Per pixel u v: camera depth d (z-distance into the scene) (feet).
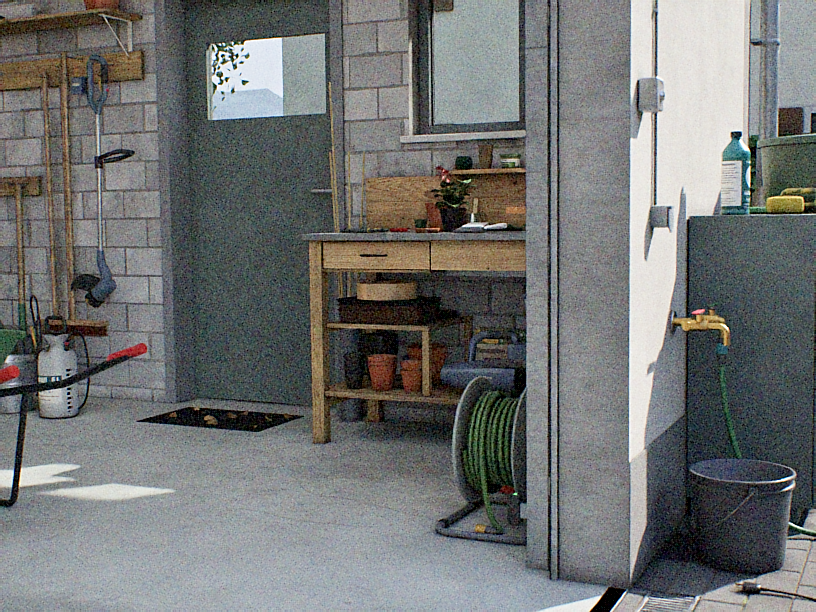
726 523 9.222
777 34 14.470
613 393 8.807
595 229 8.762
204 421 16.301
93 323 17.872
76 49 18.362
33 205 19.035
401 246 13.972
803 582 8.994
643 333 9.148
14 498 11.576
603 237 8.739
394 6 15.820
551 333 8.951
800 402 10.423
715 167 12.139
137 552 10.013
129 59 17.809
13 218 19.255
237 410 17.186
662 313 9.809
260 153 17.592
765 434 10.585
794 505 10.522
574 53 8.720
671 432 10.234
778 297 10.432
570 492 9.029
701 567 9.402
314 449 14.334
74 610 8.550
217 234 18.071
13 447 14.688
